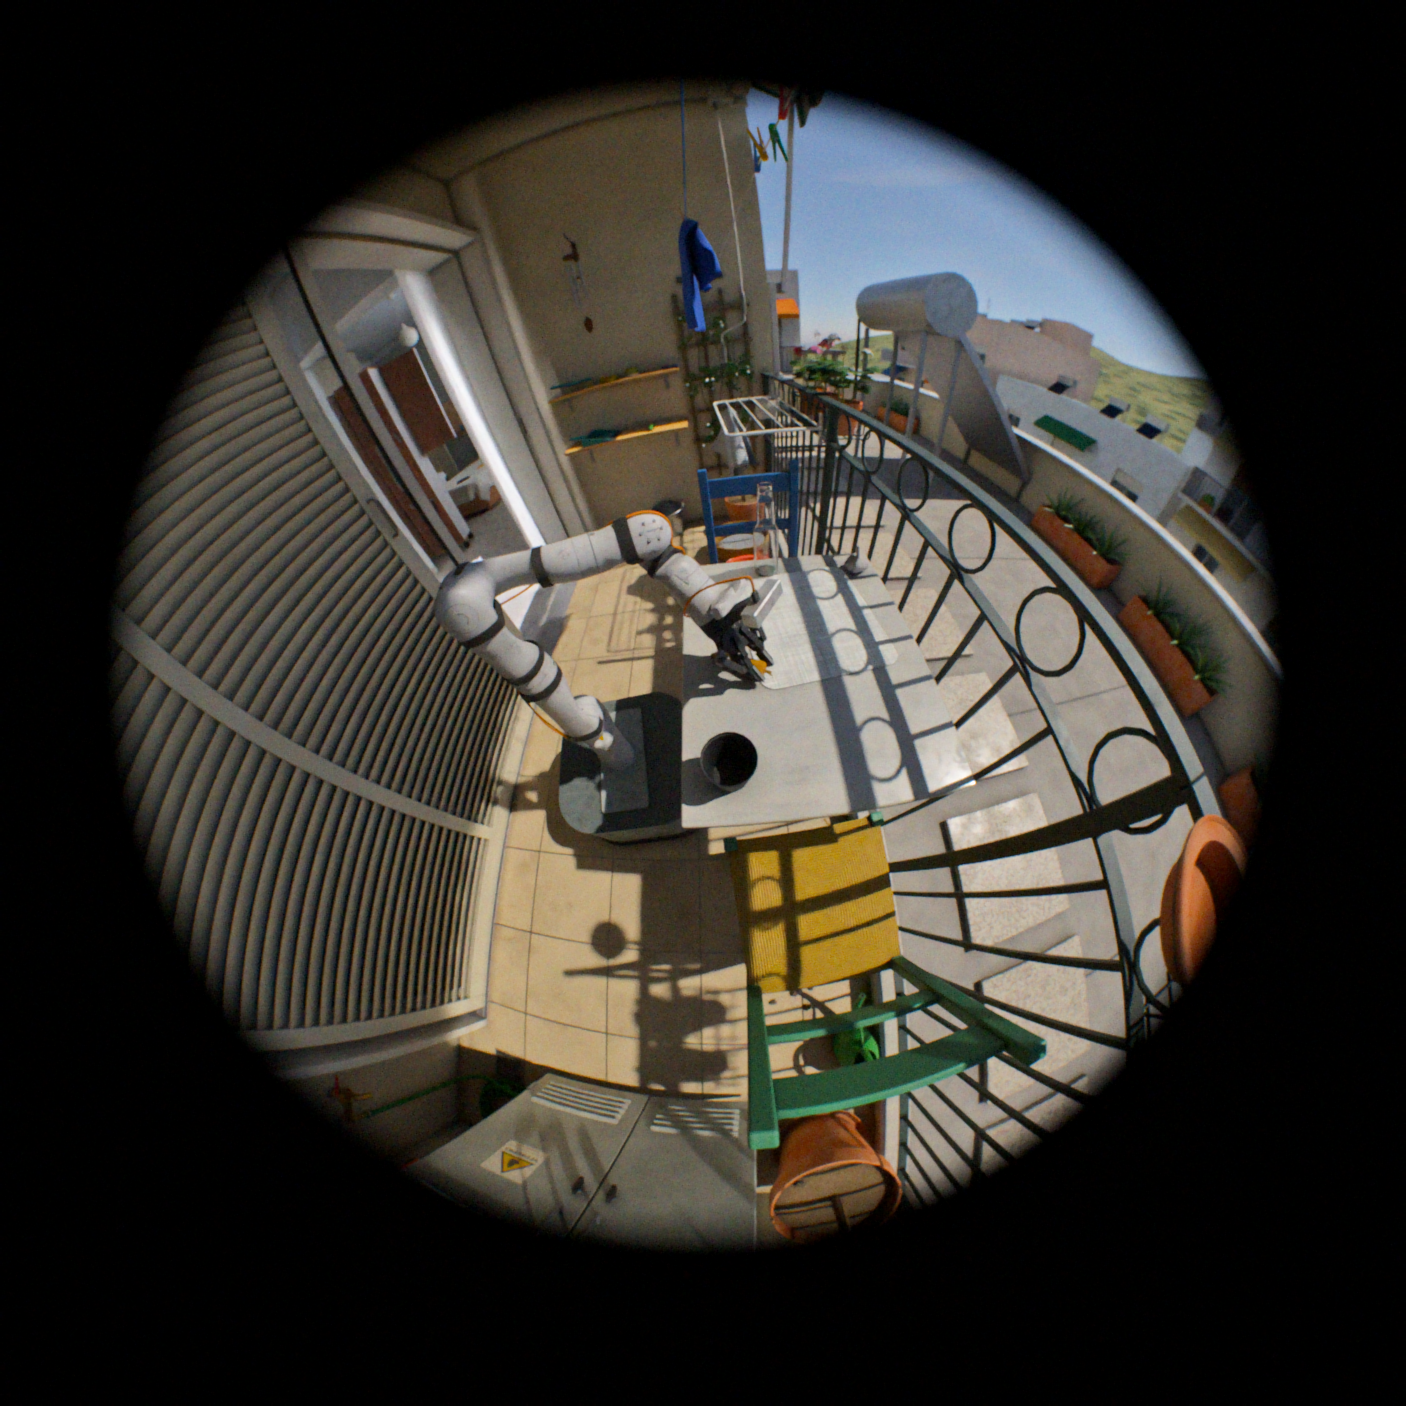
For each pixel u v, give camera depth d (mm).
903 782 451
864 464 730
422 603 890
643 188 635
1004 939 625
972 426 2205
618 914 946
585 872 1049
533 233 759
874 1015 297
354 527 603
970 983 578
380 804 647
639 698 1135
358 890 494
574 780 977
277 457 331
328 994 276
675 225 823
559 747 1393
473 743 1127
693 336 1327
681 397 1664
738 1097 507
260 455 288
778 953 516
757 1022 345
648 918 930
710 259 521
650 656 1638
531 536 2206
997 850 353
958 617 1492
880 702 544
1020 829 813
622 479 2117
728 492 1021
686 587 507
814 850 637
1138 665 158
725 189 648
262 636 367
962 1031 188
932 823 953
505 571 455
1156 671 934
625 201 690
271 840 312
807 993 705
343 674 585
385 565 740
